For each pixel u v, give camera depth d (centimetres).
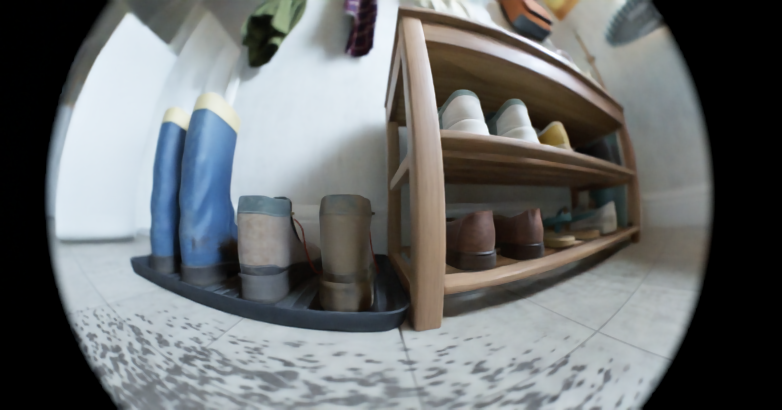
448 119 28.9
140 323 7.5
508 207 59.8
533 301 20.3
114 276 10.9
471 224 25.1
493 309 21.3
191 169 22.7
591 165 25.6
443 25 23.9
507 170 36.8
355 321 18.7
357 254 23.9
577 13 43.2
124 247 25.6
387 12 68.0
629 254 20.6
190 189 22.8
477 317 20.2
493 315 19.7
